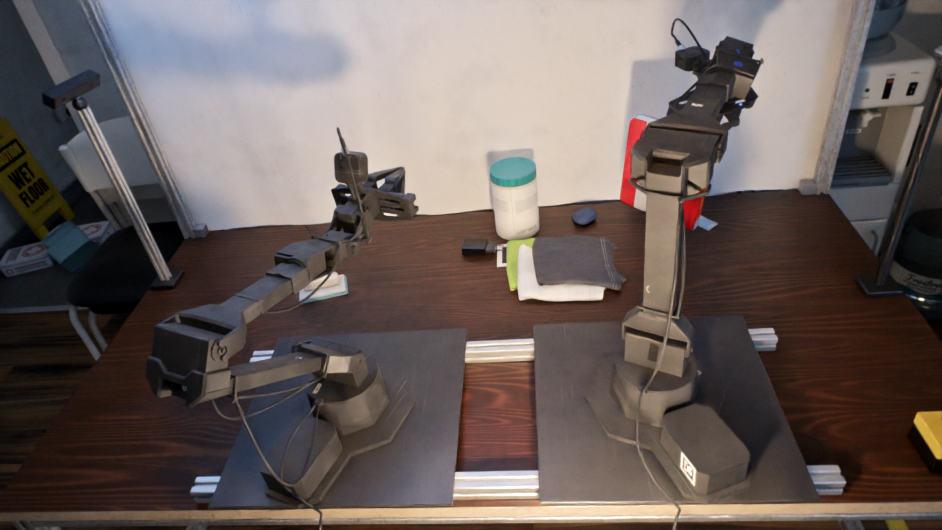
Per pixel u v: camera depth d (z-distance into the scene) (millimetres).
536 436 1064
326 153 1588
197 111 1543
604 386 1072
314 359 961
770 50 1371
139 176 2162
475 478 980
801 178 1537
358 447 1035
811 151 1494
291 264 912
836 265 1310
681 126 836
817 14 1314
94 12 1379
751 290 1282
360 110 1511
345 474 1007
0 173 3174
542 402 1073
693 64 1103
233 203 1694
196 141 1590
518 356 1199
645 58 1392
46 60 2090
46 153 3548
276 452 990
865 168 1792
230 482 1022
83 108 1298
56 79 2127
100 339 2148
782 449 945
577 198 1621
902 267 2122
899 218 1143
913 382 1055
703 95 899
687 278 1336
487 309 1337
